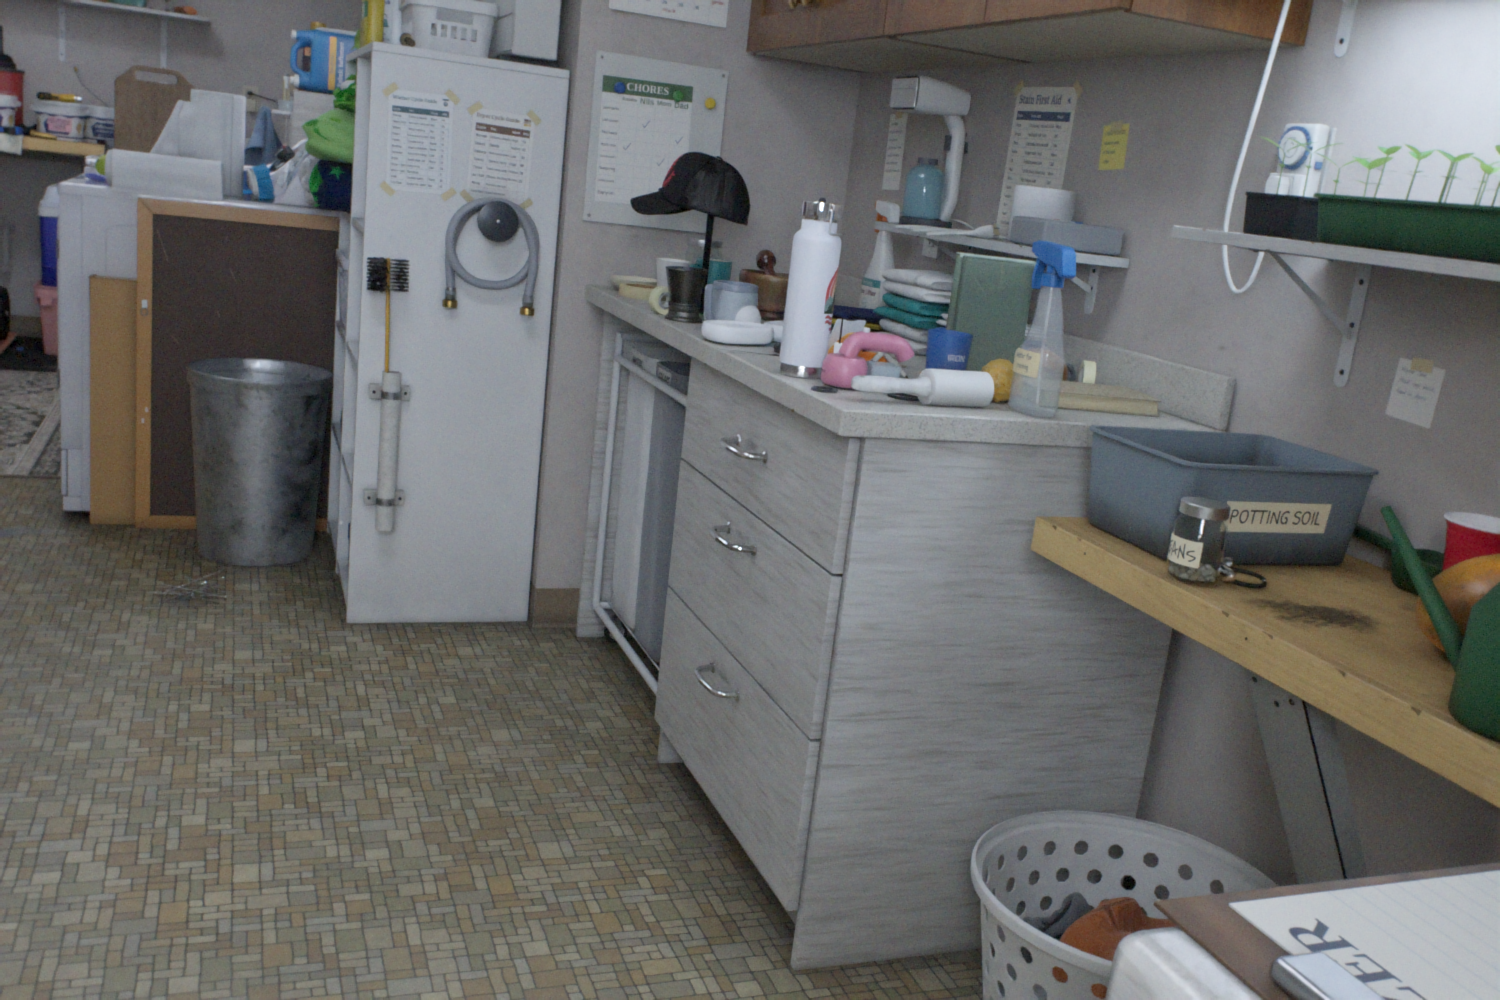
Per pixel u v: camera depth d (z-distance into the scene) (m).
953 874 2.114
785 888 2.039
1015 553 1.999
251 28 6.457
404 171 3.037
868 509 1.889
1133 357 2.257
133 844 2.172
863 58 2.935
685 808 2.527
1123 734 2.167
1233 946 0.581
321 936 1.989
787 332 2.059
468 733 2.732
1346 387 1.858
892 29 2.451
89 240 3.624
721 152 3.250
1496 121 1.646
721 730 2.315
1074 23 2.007
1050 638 2.063
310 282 3.784
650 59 3.124
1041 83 2.578
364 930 2.017
